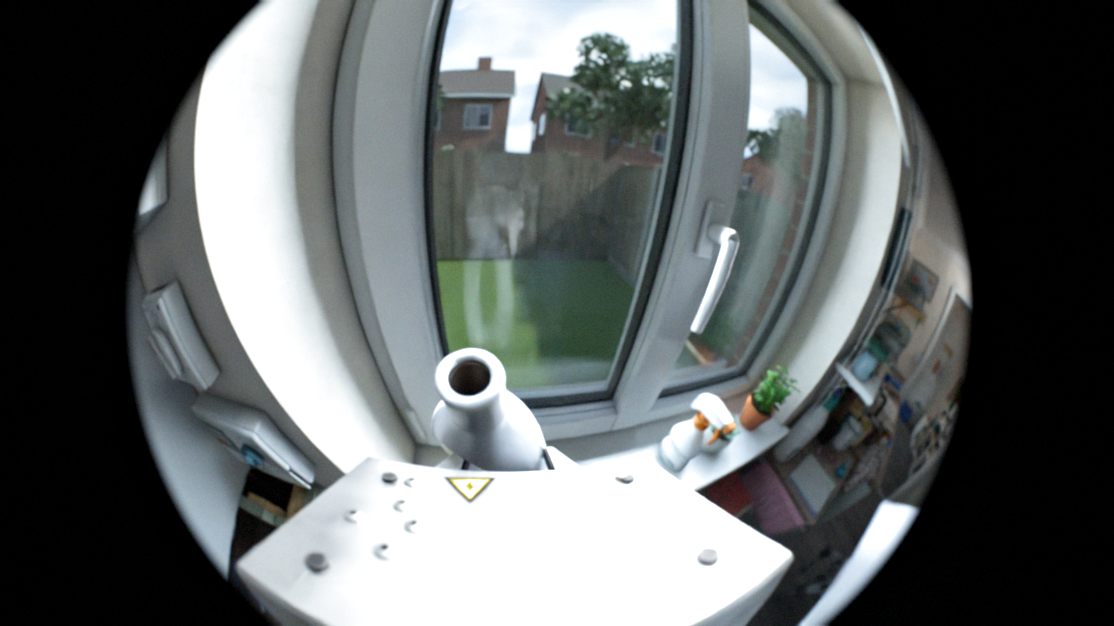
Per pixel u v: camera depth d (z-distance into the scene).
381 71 0.116
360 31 0.090
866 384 0.276
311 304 0.164
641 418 0.498
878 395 0.457
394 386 0.324
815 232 0.355
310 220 0.152
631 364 0.390
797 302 0.431
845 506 0.331
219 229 0.053
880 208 0.178
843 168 0.248
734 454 0.424
